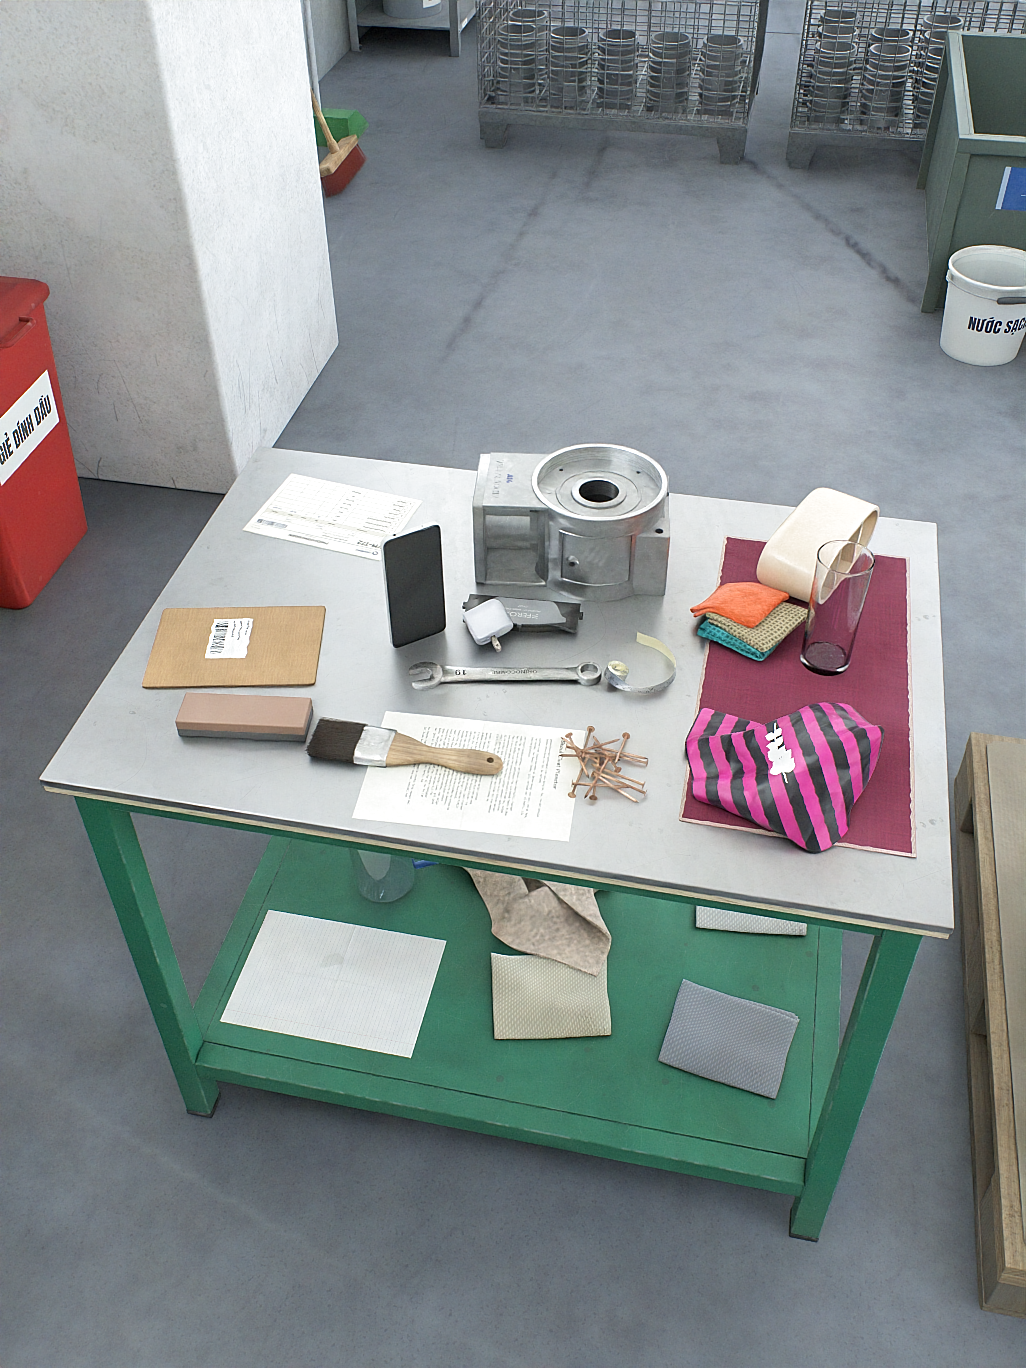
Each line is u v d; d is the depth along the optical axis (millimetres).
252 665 1575
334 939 2027
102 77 2549
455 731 1492
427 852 1385
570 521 1588
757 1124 1791
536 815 1396
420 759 1445
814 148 4644
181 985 1785
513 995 1935
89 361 3020
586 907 2032
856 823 1381
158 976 1722
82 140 2649
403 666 1576
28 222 2805
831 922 1349
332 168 4481
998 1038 1904
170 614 1649
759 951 2002
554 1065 1861
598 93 4761
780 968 1979
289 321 3356
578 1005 1918
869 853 1353
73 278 2877
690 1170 1768
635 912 2060
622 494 1643
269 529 1787
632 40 4606
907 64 4484
